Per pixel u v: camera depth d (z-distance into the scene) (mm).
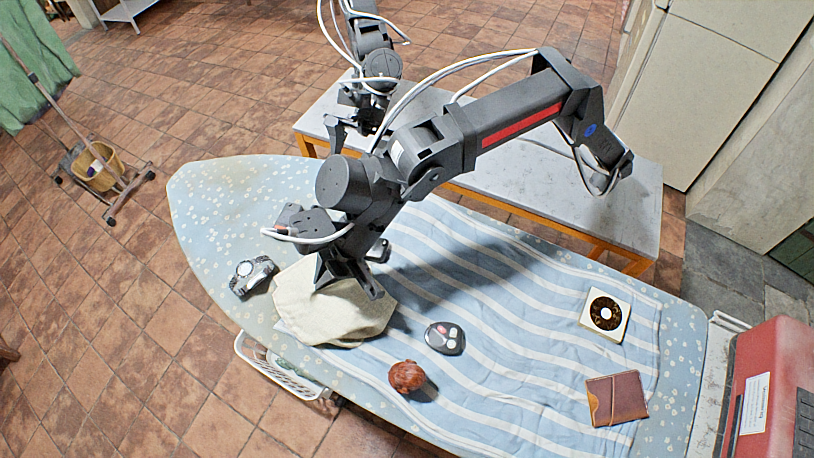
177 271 1596
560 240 1610
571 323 535
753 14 894
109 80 2687
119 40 3182
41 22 1064
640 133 1589
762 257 1494
